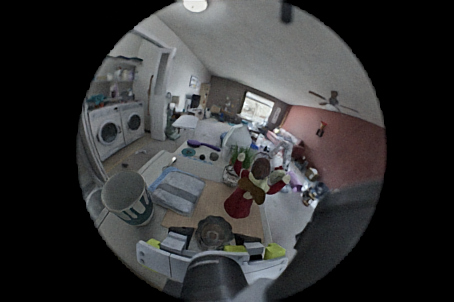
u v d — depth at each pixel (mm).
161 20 473
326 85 1223
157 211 151
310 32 398
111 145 902
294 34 565
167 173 242
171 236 72
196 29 883
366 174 849
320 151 2474
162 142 1851
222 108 5264
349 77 566
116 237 58
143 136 1763
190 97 3141
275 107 5144
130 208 70
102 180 542
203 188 245
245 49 1389
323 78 1093
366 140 945
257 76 2811
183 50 1499
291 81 2050
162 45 894
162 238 111
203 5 341
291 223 1056
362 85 440
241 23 681
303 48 728
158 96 1413
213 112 5372
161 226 130
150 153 1430
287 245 752
